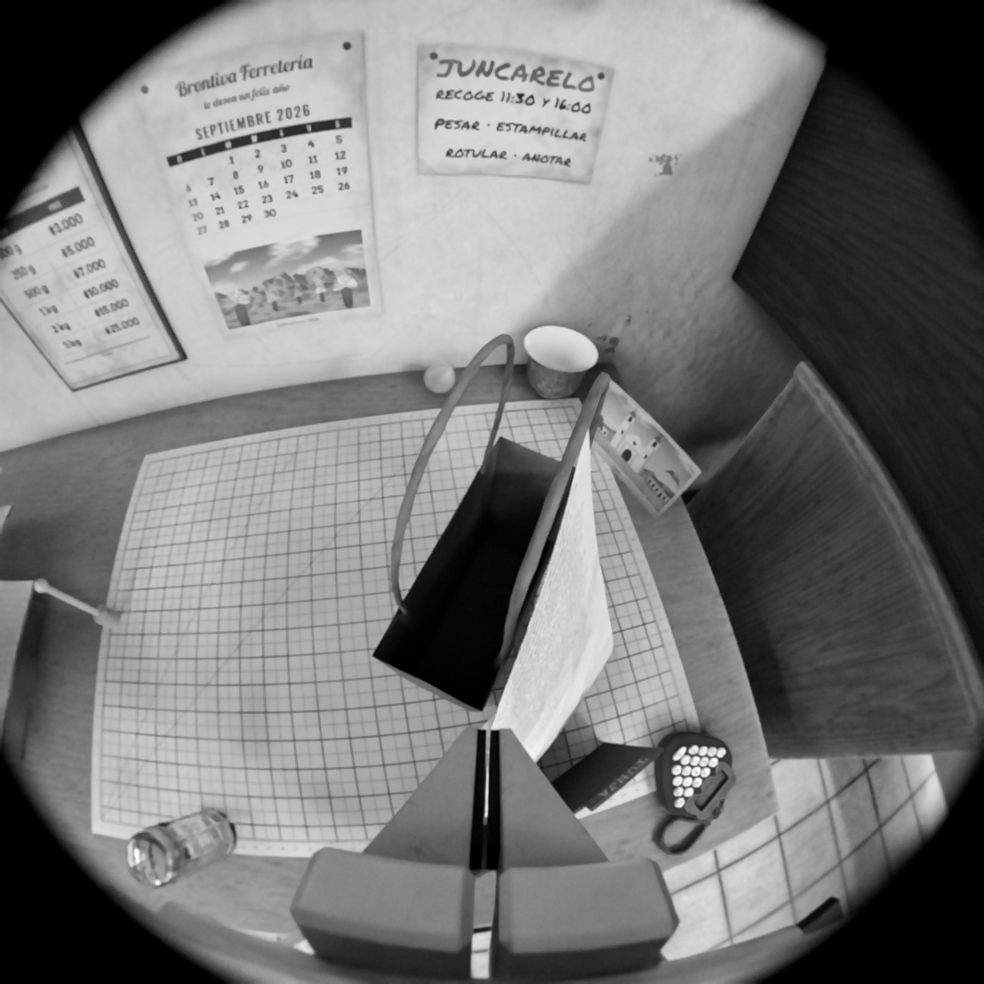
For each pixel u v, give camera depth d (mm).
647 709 297
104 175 182
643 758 196
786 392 370
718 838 228
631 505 415
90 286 255
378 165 273
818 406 321
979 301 140
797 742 344
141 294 292
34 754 182
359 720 276
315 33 157
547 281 420
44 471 360
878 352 247
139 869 116
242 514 365
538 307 452
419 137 255
